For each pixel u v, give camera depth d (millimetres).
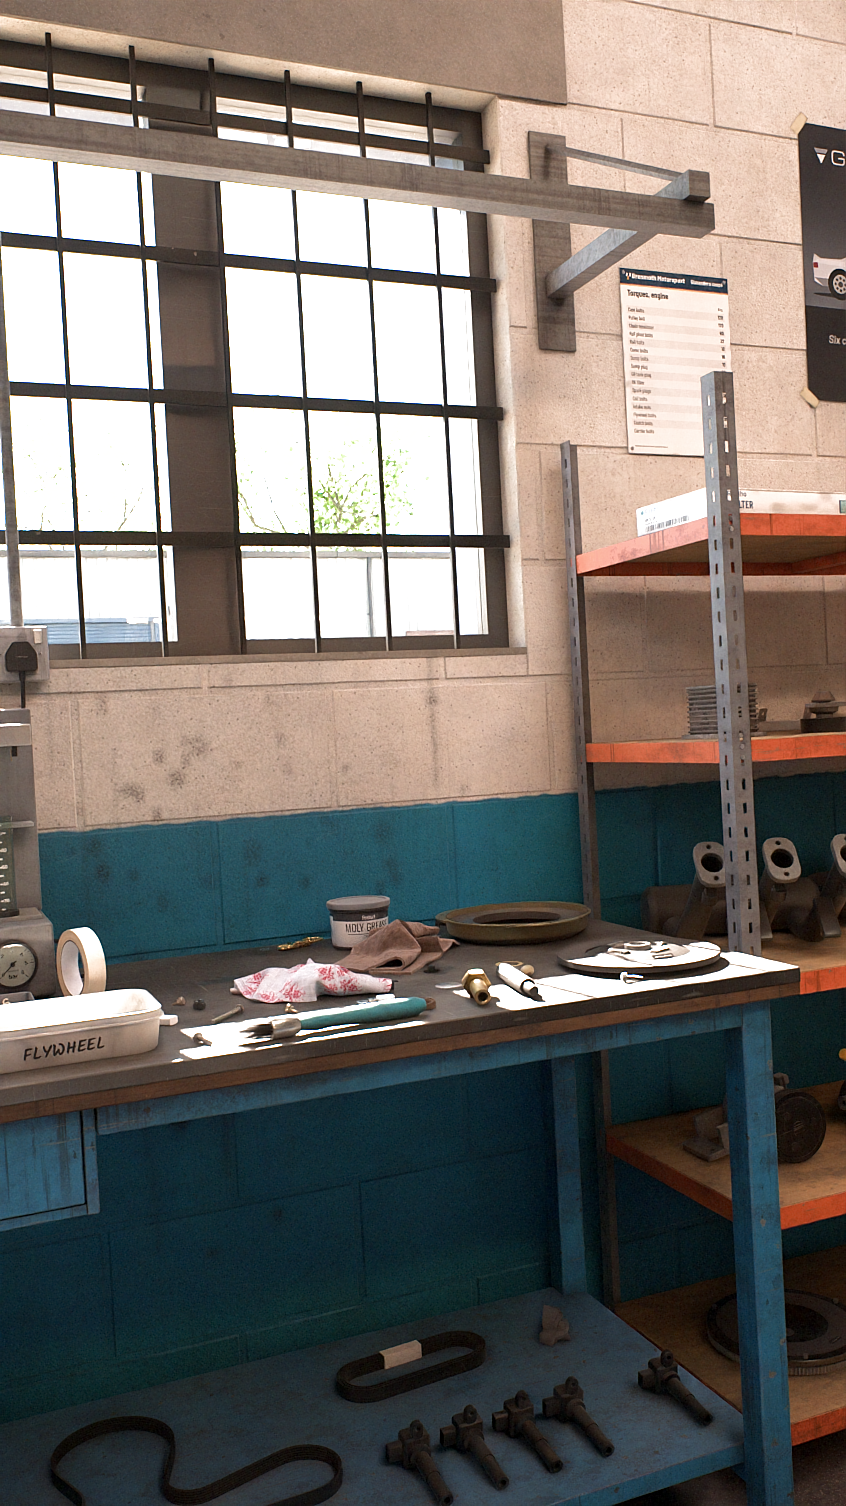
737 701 1981
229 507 2286
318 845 2269
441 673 2368
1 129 1619
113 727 2131
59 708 2098
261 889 2228
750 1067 1781
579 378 2482
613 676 2511
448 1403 1982
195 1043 1518
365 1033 1527
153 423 2190
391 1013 1576
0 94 2105
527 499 2436
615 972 1765
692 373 2578
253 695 2225
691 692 2256
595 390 2495
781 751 2016
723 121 2617
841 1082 2659
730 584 1977
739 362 2629
